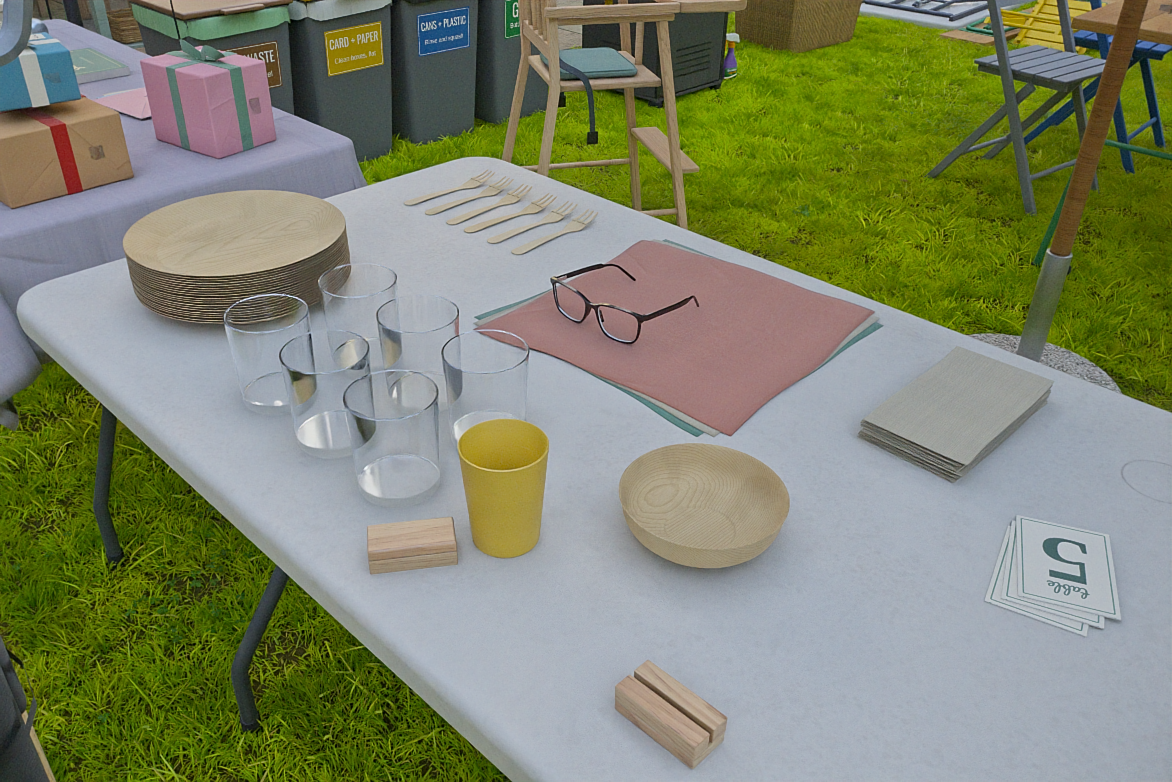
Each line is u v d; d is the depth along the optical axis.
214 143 1.564
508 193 1.463
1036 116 3.625
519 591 0.777
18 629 1.713
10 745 0.339
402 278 1.237
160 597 1.772
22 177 1.387
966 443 0.911
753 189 3.506
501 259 1.288
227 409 0.985
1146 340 2.656
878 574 0.800
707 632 0.743
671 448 0.870
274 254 1.153
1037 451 0.947
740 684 0.702
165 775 1.457
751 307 1.183
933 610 0.767
